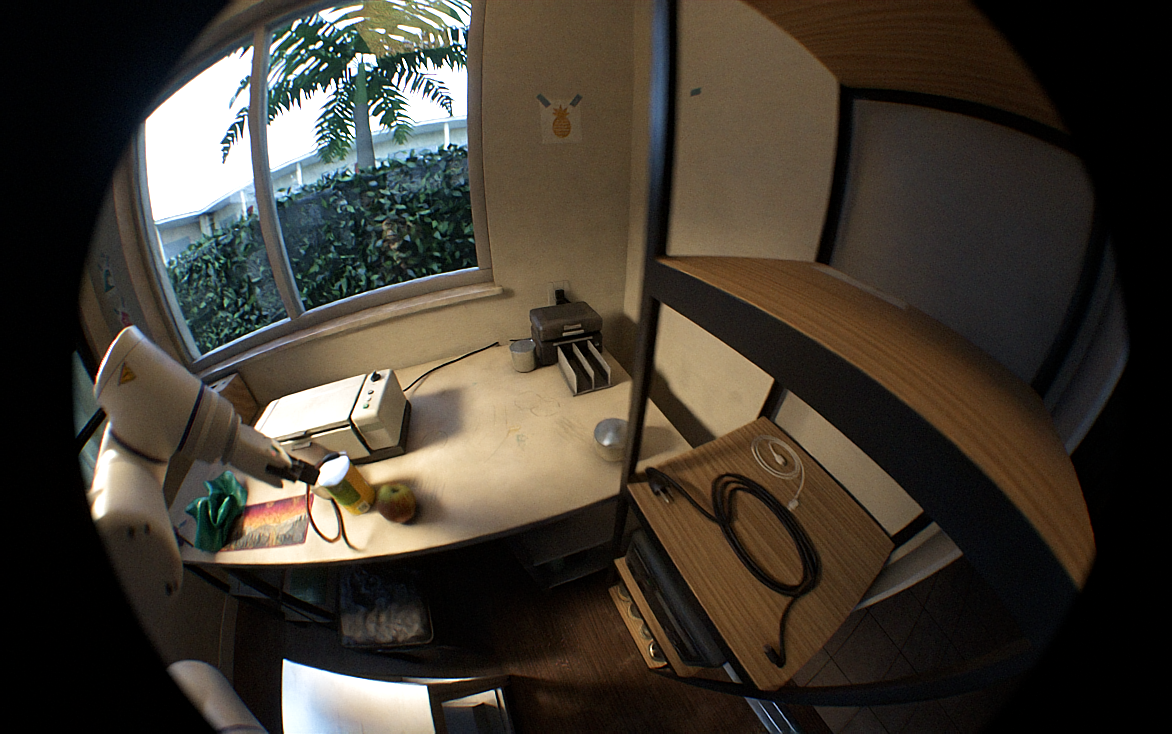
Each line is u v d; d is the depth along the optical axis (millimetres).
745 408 596
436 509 425
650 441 587
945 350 116
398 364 797
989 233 100
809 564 263
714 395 690
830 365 103
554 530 701
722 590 261
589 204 782
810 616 208
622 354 1156
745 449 451
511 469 517
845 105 188
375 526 371
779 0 74
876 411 84
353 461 463
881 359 97
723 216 514
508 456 542
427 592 499
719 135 434
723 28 270
